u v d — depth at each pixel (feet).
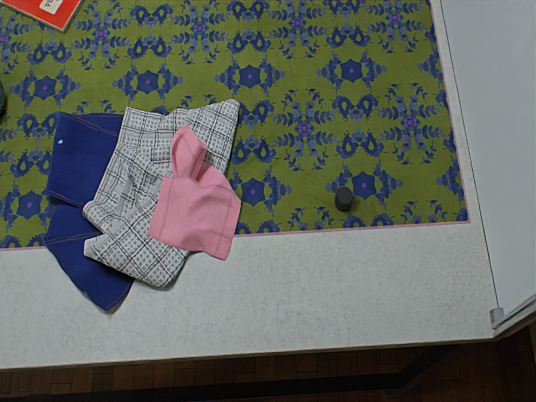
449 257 3.117
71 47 3.667
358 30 3.697
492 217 3.047
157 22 3.737
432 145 3.375
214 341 2.958
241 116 3.462
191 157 3.148
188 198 3.119
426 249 3.136
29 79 3.578
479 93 3.165
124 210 3.130
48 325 2.998
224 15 3.753
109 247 2.984
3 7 3.796
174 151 3.257
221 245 3.135
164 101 3.507
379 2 3.782
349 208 3.213
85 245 3.063
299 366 5.605
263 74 3.575
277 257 3.127
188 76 3.575
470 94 3.304
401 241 3.155
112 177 3.268
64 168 3.248
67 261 3.043
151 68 3.600
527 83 2.585
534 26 2.499
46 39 3.693
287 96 3.513
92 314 3.017
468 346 3.307
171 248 3.095
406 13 3.745
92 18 3.754
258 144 3.388
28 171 3.335
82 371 5.606
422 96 3.503
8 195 3.278
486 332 2.962
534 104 2.526
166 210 3.140
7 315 3.020
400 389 4.919
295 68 3.590
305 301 3.033
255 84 3.548
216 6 3.782
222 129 3.366
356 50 3.638
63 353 2.942
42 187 3.295
